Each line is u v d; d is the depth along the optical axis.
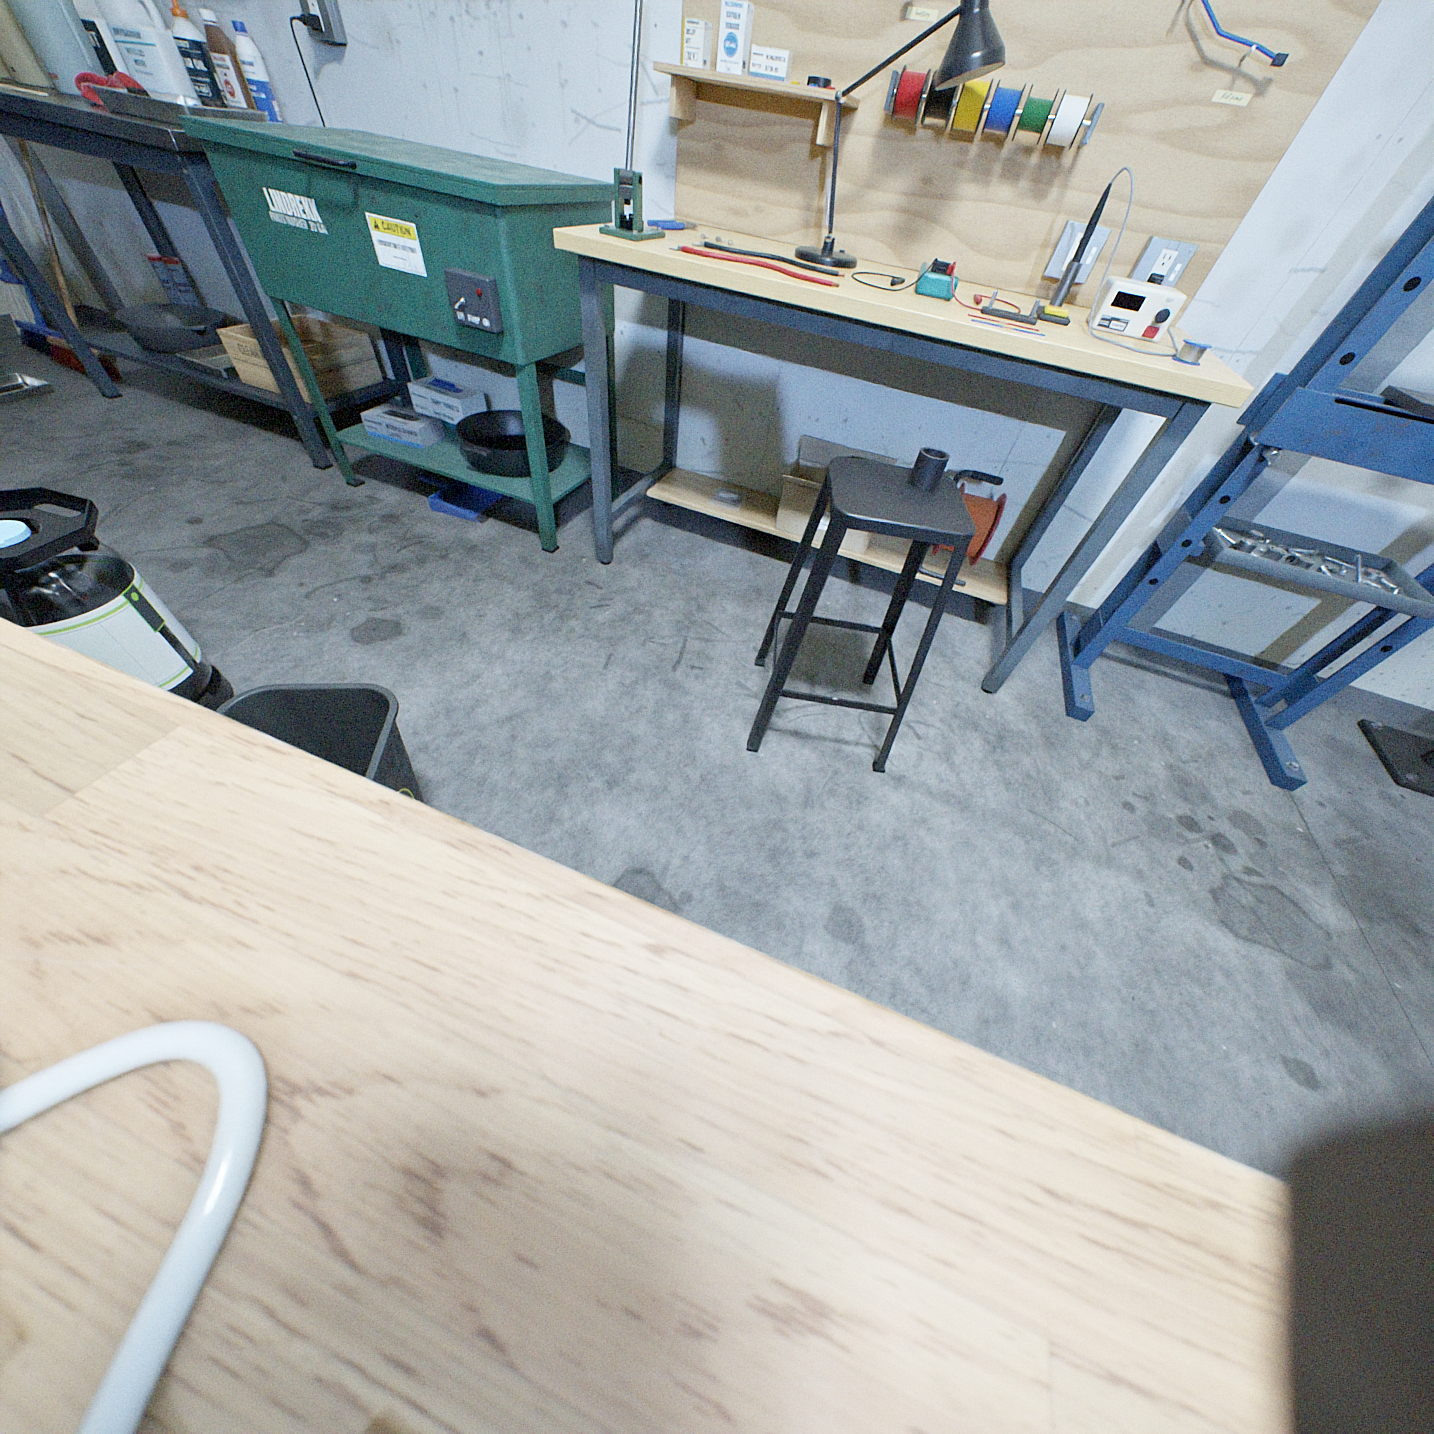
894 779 1.388
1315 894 1.309
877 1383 0.111
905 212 1.404
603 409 1.503
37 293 1.982
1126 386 1.064
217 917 0.154
